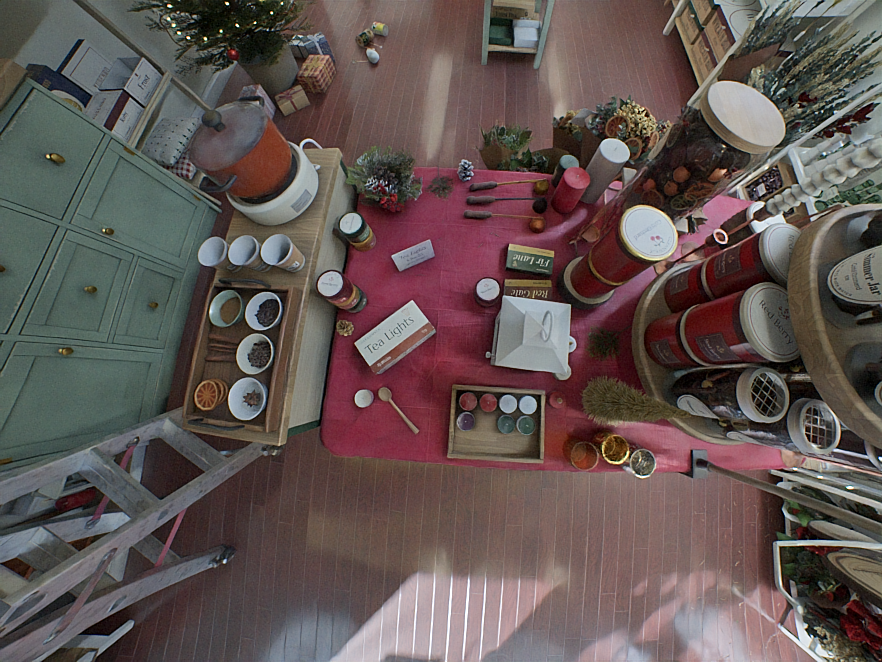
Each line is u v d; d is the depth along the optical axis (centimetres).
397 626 107.7
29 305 75.4
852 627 83.2
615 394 46.4
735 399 35.2
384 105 169.1
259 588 110.7
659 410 36.7
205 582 110.7
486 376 59.1
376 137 163.1
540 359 42.9
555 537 115.7
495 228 66.6
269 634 106.1
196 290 142.9
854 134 111.7
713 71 144.6
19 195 72.2
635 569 111.5
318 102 171.3
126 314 105.6
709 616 105.4
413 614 108.9
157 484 120.5
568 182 57.8
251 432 45.7
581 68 176.3
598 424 53.2
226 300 49.8
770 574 108.3
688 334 39.0
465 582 112.0
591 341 60.4
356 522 117.9
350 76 176.4
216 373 47.4
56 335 82.0
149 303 116.4
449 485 121.2
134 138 107.6
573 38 184.3
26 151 72.9
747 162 39.1
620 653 103.3
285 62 159.3
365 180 63.7
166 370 128.4
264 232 54.1
